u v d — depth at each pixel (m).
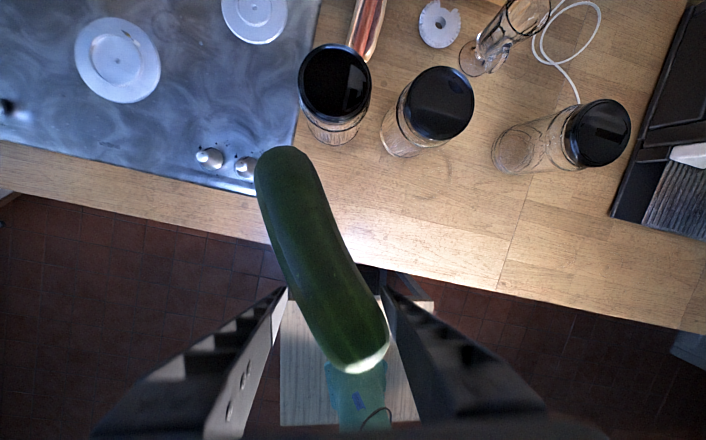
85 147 0.398
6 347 1.314
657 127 0.447
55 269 1.276
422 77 0.276
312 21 0.398
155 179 0.420
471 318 1.526
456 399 0.059
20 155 0.397
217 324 1.394
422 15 0.402
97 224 1.261
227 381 0.064
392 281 1.444
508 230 0.489
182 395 0.057
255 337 0.086
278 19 0.393
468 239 0.484
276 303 0.116
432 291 1.476
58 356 1.345
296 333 0.686
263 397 1.486
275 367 1.464
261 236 0.449
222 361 0.076
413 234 0.473
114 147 0.402
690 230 0.459
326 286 0.126
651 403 1.750
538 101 0.455
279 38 0.399
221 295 1.373
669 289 0.542
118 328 1.350
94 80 0.384
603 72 0.457
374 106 0.432
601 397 1.704
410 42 0.421
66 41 0.375
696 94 0.404
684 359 1.629
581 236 0.504
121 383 1.398
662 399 1.753
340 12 0.405
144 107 0.397
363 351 0.113
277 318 0.115
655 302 0.544
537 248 0.500
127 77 0.386
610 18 0.444
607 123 0.305
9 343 1.313
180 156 0.413
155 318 1.359
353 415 0.505
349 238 0.464
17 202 1.215
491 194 0.474
